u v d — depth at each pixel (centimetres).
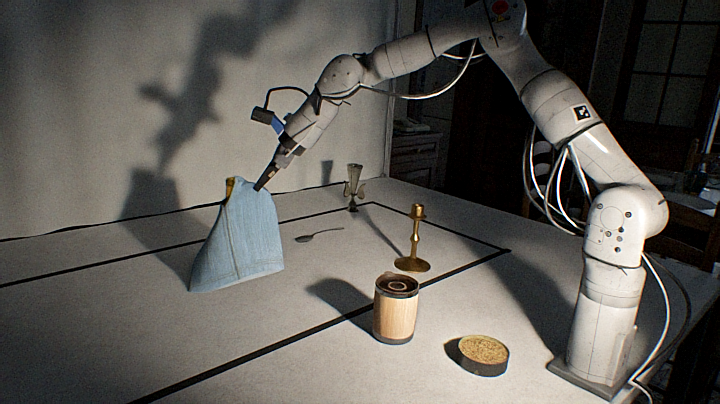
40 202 129.4
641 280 76.9
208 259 106.1
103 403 71.9
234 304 102.1
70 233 133.2
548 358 90.2
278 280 114.0
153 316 95.6
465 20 89.9
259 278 114.3
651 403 78.9
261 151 174.0
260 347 87.9
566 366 85.7
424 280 118.9
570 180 343.6
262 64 165.2
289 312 100.4
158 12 138.3
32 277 107.7
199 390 76.0
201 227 143.9
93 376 77.5
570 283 122.4
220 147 163.8
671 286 124.4
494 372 83.2
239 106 163.4
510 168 375.4
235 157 167.5
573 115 80.8
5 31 115.5
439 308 105.9
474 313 104.7
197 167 160.0
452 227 158.0
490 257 135.5
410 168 292.3
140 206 149.2
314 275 117.7
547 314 106.3
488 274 124.6
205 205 189.5
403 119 295.0
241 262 105.8
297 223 152.4
